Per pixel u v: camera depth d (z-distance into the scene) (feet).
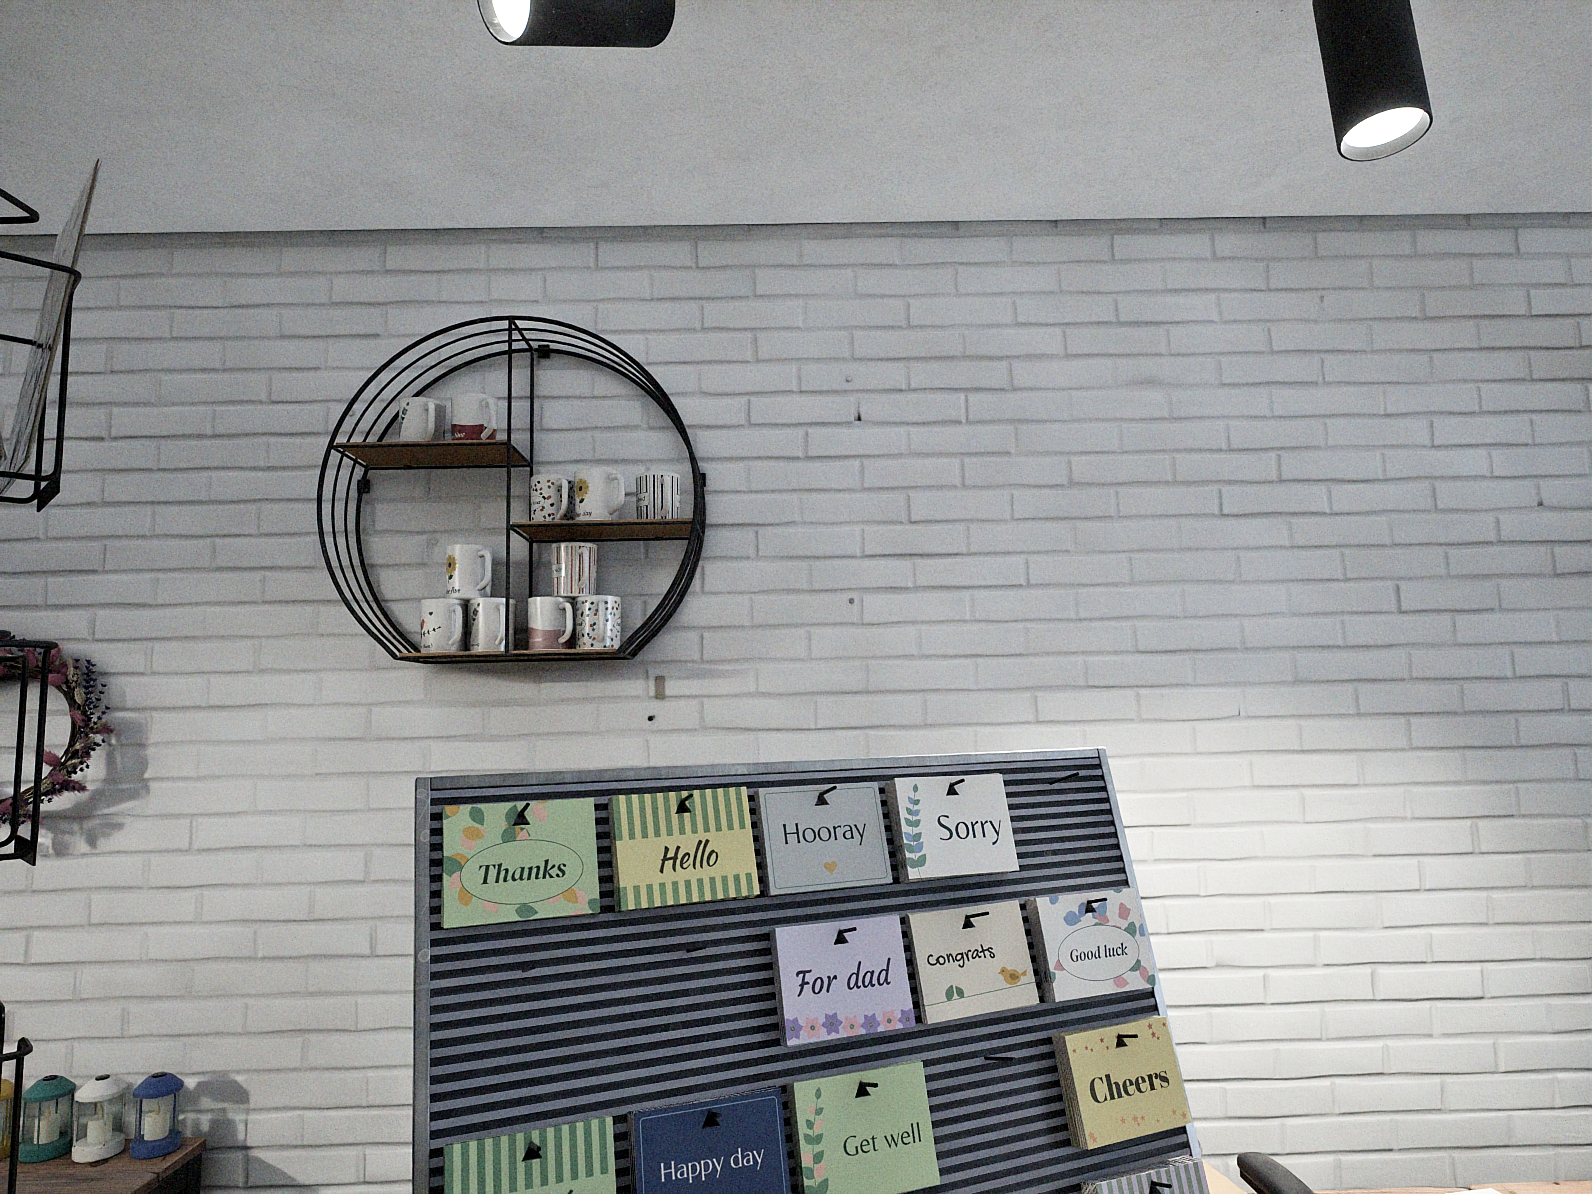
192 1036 5.839
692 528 5.650
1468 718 6.162
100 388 6.268
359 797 6.003
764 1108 1.707
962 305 6.422
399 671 6.103
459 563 5.813
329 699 6.068
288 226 6.350
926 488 6.287
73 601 6.113
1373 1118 5.882
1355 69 3.762
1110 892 2.138
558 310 6.375
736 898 1.843
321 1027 5.841
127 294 6.346
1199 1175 1.965
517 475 6.246
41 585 6.126
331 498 6.216
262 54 4.716
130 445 6.230
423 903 1.669
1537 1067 5.924
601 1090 1.673
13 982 5.846
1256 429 6.355
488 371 6.331
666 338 6.367
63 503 6.181
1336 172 5.994
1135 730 6.123
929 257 6.455
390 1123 5.786
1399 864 6.046
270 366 6.306
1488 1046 5.934
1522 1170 5.855
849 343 6.387
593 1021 1.707
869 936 1.908
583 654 5.562
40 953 5.866
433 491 6.227
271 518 6.191
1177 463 6.321
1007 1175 1.878
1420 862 6.060
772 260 6.436
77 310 6.337
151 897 5.914
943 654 6.161
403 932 5.912
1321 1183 5.827
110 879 5.923
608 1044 1.698
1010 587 6.221
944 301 6.426
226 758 6.019
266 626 6.115
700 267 6.430
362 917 5.921
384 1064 5.829
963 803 2.074
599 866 1.806
